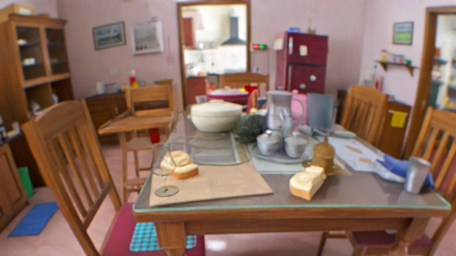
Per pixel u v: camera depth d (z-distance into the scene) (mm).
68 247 1698
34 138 614
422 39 1869
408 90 2402
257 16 2950
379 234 985
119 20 2906
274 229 700
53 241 1761
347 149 923
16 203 2039
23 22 1681
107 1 2685
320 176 621
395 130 2614
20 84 1956
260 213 589
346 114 1639
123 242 992
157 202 597
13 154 2312
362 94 1425
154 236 1014
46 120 667
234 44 5743
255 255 1584
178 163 690
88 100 3263
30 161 2385
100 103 3313
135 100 1694
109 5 2732
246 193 619
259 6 2848
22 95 2033
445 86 2951
